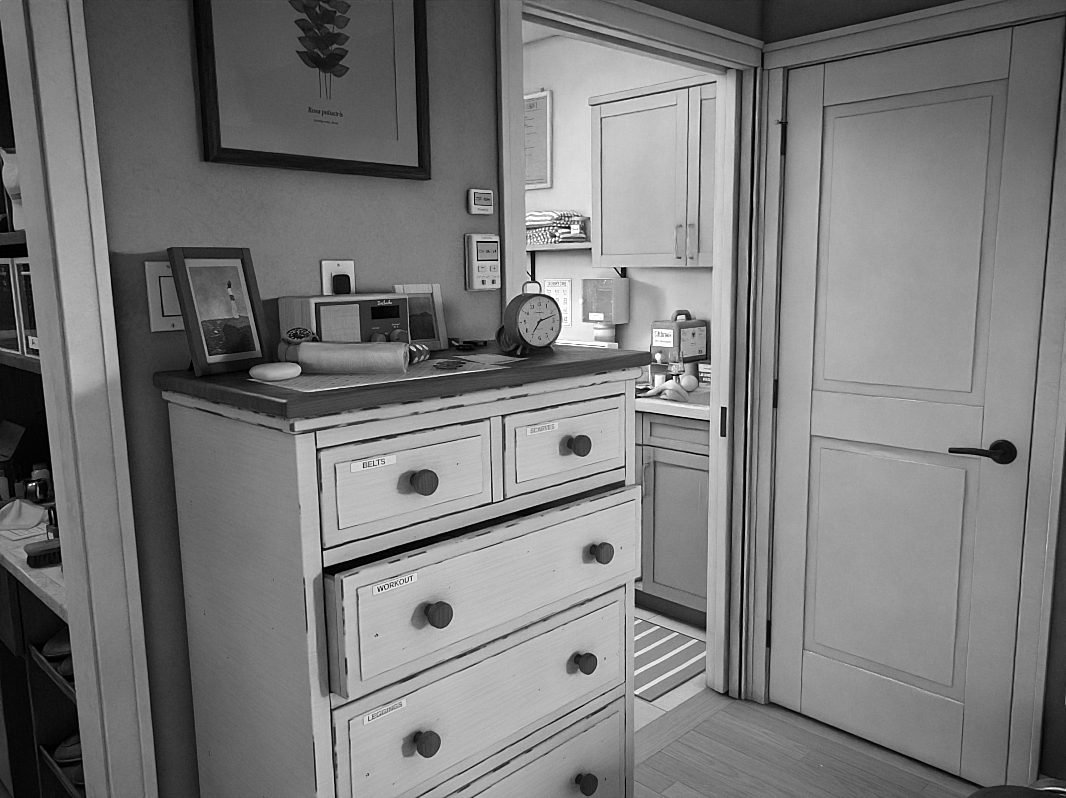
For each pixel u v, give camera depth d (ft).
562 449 4.815
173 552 4.802
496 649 4.623
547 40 14.239
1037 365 7.049
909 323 7.729
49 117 4.119
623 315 13.610
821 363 8.395
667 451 10.999
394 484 4.015
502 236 6.251
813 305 8.359
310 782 3.936
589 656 5.008
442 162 5.835
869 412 8.090
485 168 6.108
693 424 10.653
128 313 4.501
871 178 7.813
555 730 5.051
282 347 4.358
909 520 7.953
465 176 5.988
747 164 8.533
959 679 7.825
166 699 4.864
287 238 5.089
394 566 3.914
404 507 4.070
